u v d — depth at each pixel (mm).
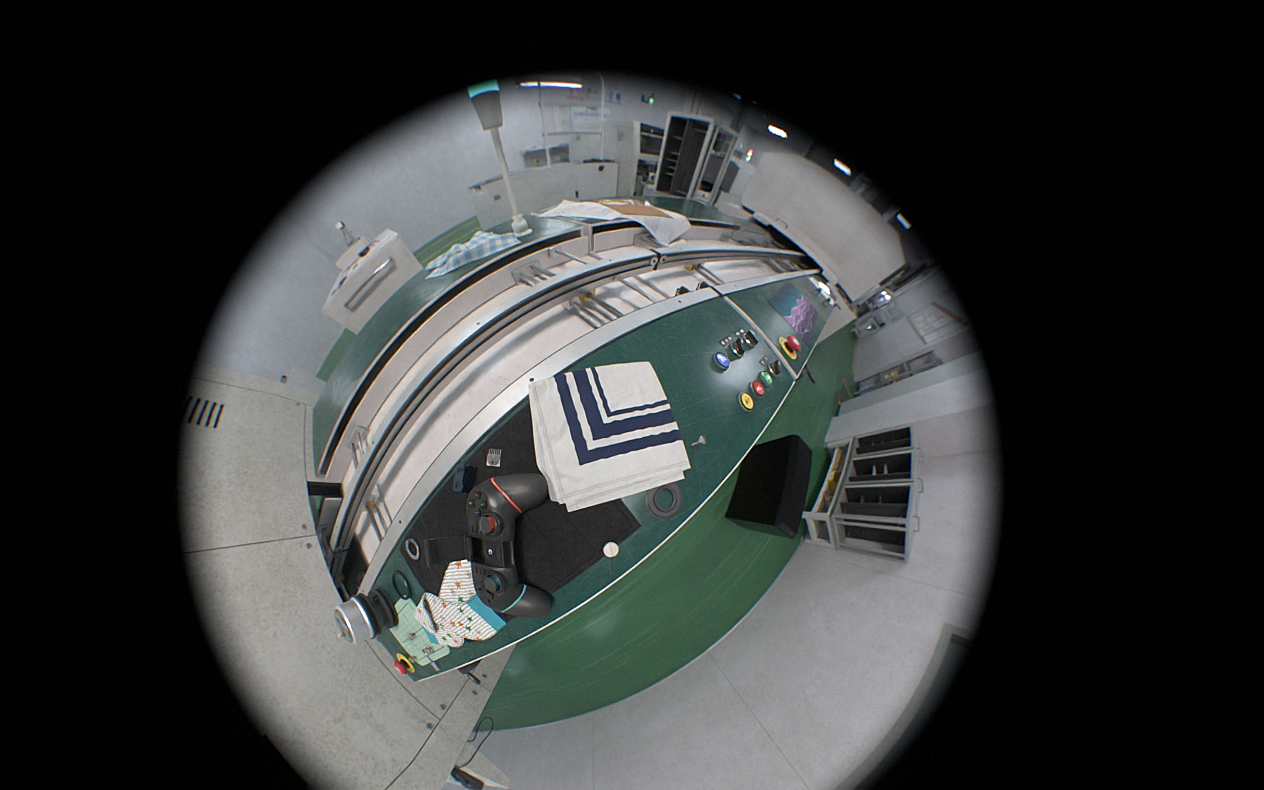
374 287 364
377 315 258
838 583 546
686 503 234
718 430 236
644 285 368
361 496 270
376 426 359
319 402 250
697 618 1106
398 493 351
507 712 1065
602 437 232
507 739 899
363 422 328
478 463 233
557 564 228
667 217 266
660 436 232
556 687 1086
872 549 382
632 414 233
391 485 352
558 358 242
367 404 306
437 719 179
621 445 232
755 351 242
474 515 192
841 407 1065
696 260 302
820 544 873
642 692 1069
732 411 237
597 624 1111
